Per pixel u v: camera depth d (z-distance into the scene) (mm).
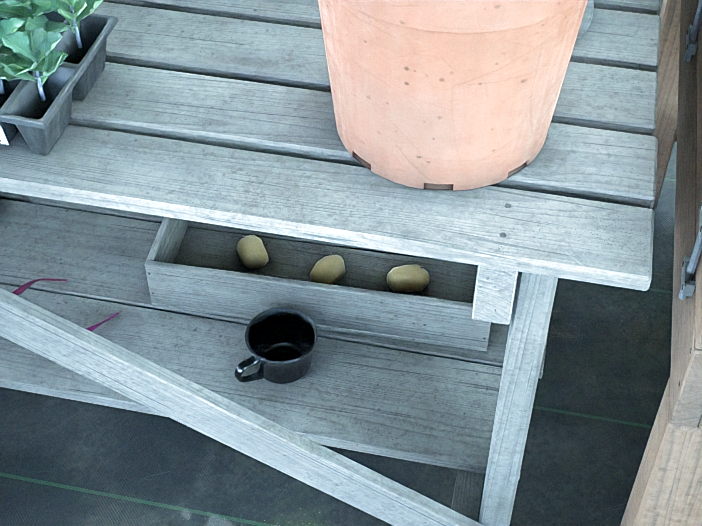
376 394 1593
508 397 1226
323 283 1699
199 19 1295
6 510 1713
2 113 1085
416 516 1399
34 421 1824
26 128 1098
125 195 1095
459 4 917
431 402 1583
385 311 1620
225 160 1130
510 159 1088
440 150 1054
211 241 1786
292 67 1234
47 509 1714
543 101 1054
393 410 1574
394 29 956
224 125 1167
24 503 1721
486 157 1068
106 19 1194
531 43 972
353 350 1647
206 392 1326
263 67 1234
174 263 1754
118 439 1801
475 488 1511
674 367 1153
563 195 1116
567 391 1869
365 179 1111
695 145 1253
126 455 1781
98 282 1736
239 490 1738
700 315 1045
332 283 1709
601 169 1122
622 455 1784
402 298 1596
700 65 1315
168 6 1324
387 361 1633
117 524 1697
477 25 932
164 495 1731
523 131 1067
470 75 980
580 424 1824
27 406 1845
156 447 1791
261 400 1585
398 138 1057
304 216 1076
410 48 966
